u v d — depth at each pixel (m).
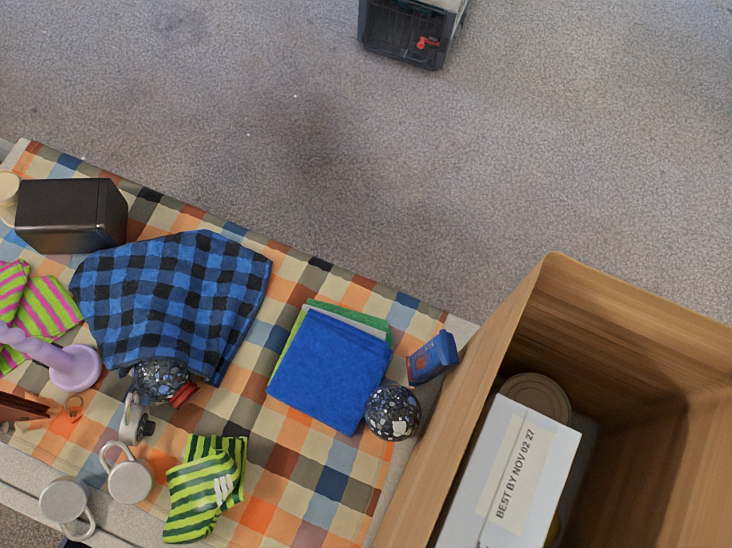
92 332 0.722
